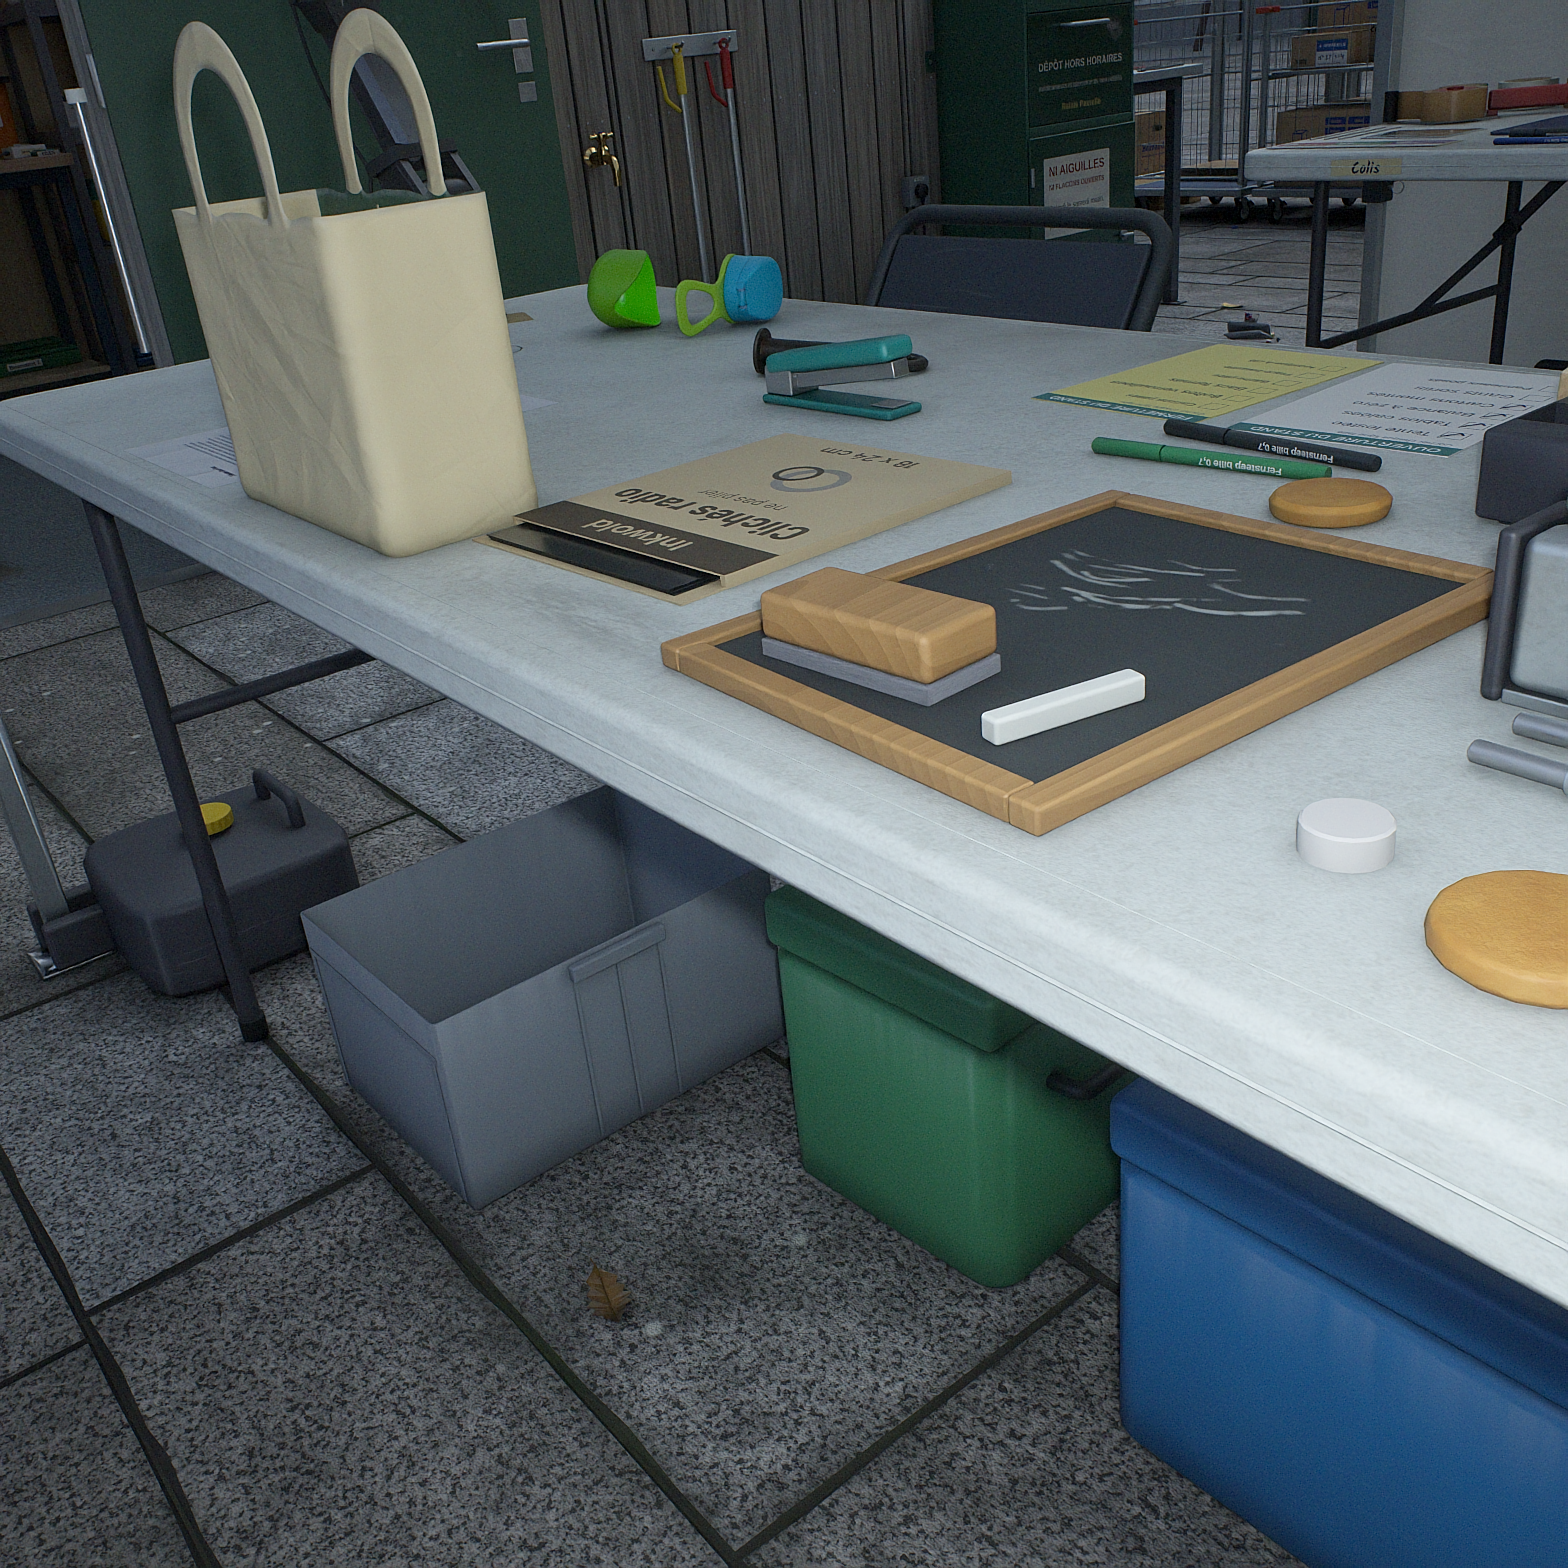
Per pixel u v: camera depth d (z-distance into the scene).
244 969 1.739
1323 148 2.538
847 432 1.066
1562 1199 0.355
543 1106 1.486
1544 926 0.420
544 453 1.098
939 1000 1.212
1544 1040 0.394
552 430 1.164
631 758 0.653
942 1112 1.265
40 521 4.168
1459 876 0.468
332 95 0.971
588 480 1.015
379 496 0.877
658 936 1.503
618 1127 1.559
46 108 5.584
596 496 0.946
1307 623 0.644
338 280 0.823
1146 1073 0.458
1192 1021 0.433
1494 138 2.414
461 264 0.862
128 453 1.241
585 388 1.301
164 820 2.029
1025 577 0.732
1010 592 0.715
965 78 4.361
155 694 1.582
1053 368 1.190
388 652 0.840
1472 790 0.516
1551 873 0.444
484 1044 1.418
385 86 1.626
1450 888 0.442
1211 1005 0.428
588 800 1.787
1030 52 4.180
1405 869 0.475
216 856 1.906
